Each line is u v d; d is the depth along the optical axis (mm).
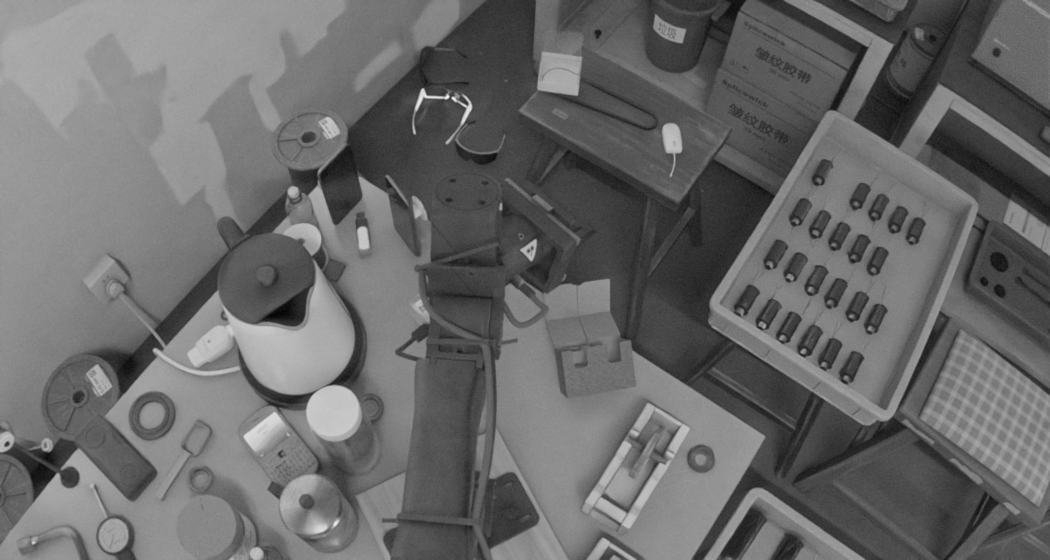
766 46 1791
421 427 633
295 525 874
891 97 2352
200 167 1783
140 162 1597
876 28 1498
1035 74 1380
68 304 1620
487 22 2450
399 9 2116
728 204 2148
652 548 990
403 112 2279
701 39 2127
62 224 1484
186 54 1538
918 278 1444
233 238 953
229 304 898
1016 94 1434
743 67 1890
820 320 1402
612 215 2126
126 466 1009
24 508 1465
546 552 974
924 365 1442
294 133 1613
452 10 2357
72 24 1237
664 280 2039
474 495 834
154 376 1088
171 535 985
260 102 1842
